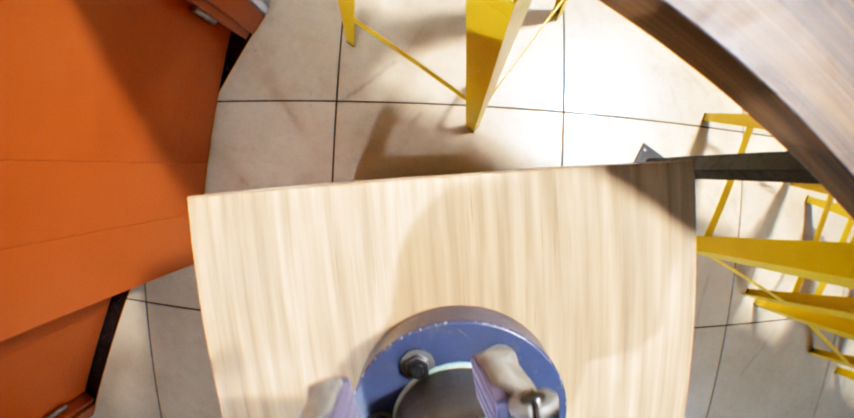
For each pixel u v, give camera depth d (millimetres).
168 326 1311
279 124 1280
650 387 401
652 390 402
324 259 395
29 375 924
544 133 1280
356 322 398
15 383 859
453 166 1285
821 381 1324
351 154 1284
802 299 1005
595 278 396
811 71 243
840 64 243
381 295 397
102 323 1292
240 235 394
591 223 393
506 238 394
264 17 1263
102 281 814
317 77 1273
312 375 401
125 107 825
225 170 1286
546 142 1281
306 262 395
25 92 526
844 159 246
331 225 394
